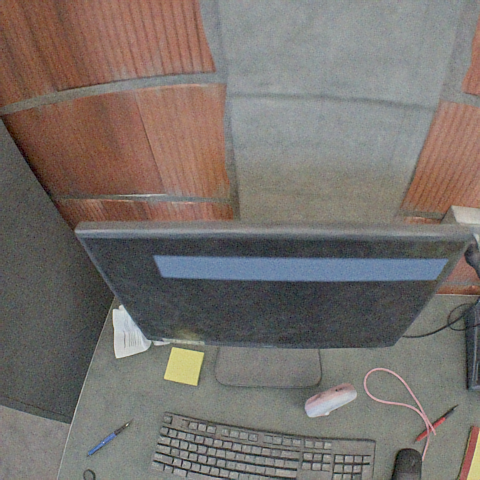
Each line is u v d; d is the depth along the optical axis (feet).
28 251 1.784
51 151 1.722
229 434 1.701
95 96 1.381
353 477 1.423
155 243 1.146
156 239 1.128
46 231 1.958
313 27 0.952
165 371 2.043
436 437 1.530
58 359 2.087
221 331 1.674
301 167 1.515
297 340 1.695
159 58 1.195
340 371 1.942
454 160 1.347
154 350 2.152
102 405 1.884
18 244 1.687
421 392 1.754
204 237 1.099
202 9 0.998
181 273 1.275
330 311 1.422
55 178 1.928
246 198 1.758
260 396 1.889
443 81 0.991
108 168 1.797
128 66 1.235
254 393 1.906
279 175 1.582
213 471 1.533
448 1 0.721
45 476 3.223
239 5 0.923
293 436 1.664
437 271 1.132
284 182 1.616
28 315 1.783
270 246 1.104
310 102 1.217
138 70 1.250
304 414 1.782
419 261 1.094
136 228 1.114
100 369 2.064
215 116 1.418
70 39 1.118
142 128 1.534
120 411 1.857
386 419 1.681
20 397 1.623
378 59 0.997
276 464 1.537
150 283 1.363
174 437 1.703
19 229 1.689
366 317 1.450
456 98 1.084
